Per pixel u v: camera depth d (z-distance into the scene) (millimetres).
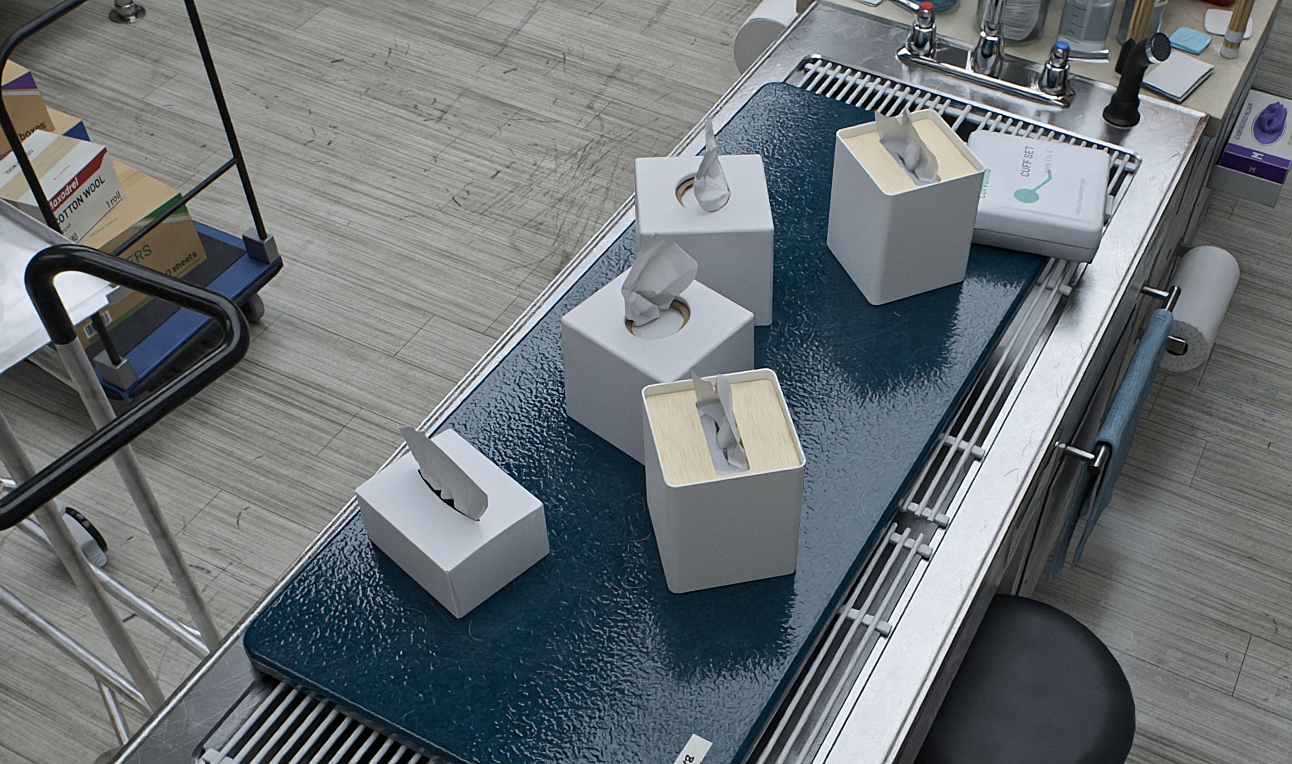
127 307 2632
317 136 3306
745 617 1279
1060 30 1964
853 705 1260
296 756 1201
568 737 1189
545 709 1206
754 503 1215
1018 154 1672
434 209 3147
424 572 1254
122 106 3351
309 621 1256
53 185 2435
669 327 1353
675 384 1254
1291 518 2653
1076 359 1567
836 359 1507
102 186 2531
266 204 3133
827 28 1996
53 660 2329
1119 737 1667
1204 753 2308
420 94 3436
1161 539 2605
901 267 1535
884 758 1220
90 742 2232
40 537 2150
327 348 2841
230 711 1227
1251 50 2006
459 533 1233
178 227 2663
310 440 2675
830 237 1613
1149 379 1965
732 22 3713
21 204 2405
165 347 2599
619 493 1370
